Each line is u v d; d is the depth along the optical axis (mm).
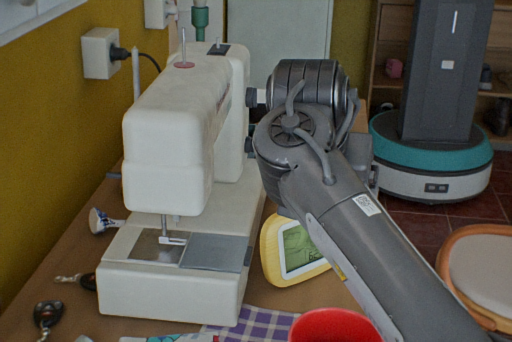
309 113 536
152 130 749
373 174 689
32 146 1016
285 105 550
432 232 2572
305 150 513
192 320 846
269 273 902
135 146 761
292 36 2802
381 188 2799
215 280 817
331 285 941
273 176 533
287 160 514
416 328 410
